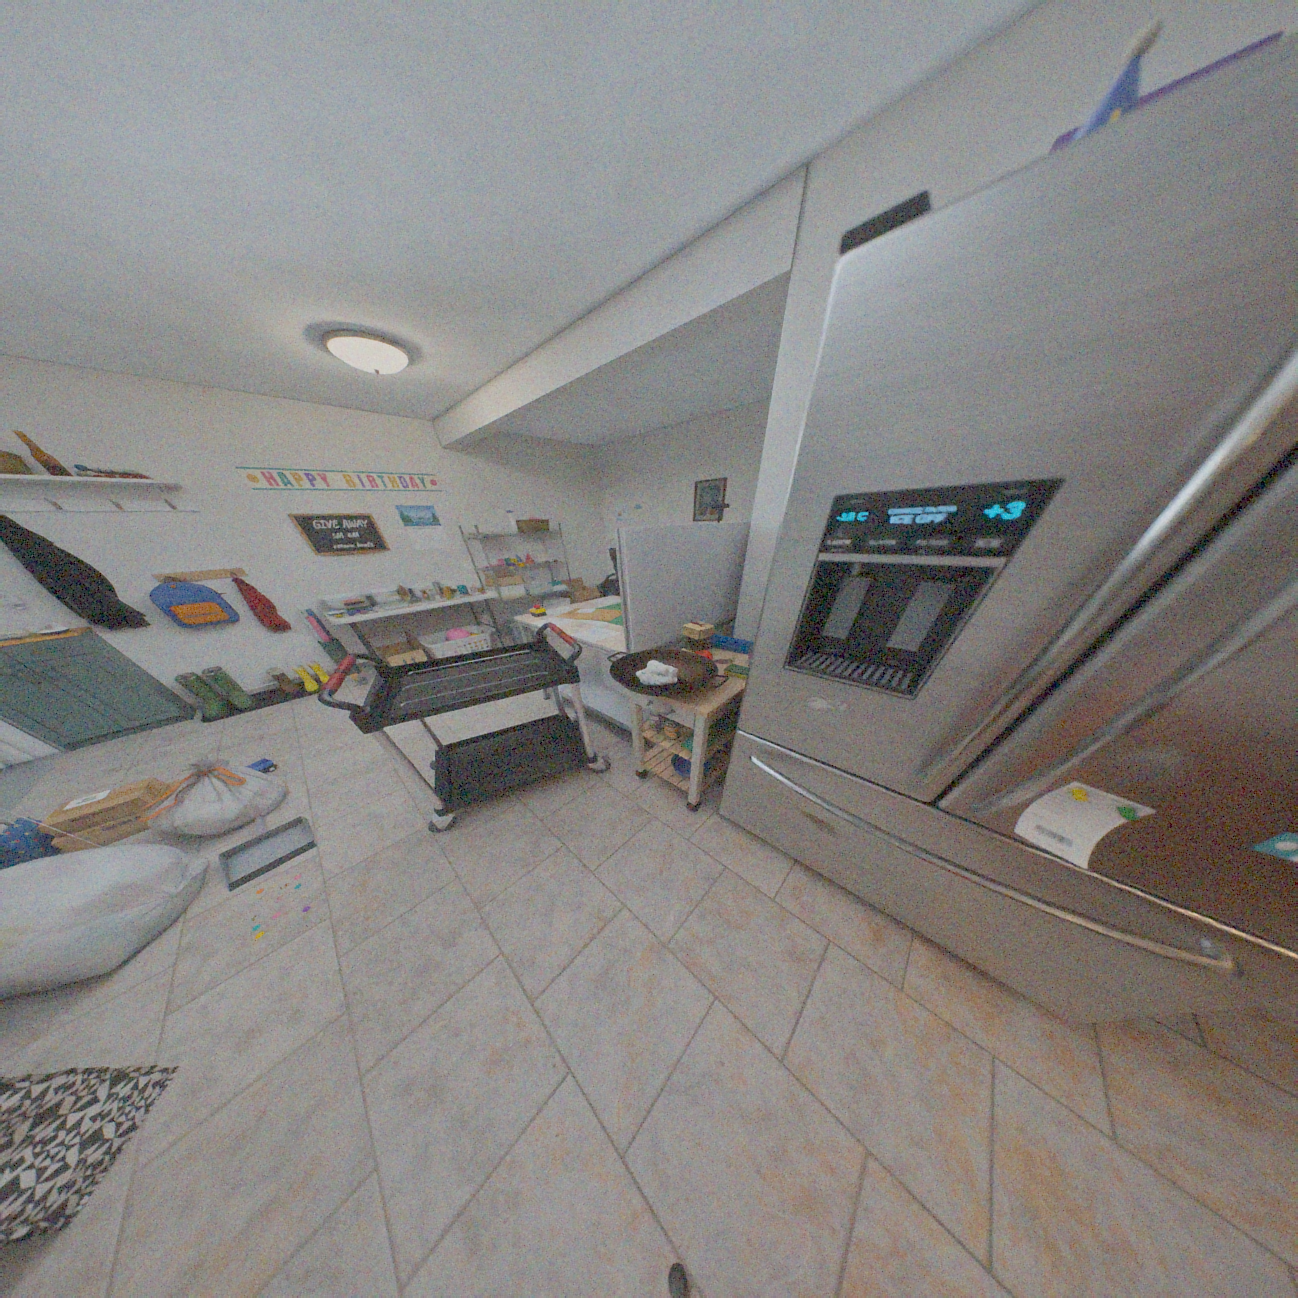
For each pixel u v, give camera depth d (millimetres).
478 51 595
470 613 3424
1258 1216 548
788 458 1143
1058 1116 645
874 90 672
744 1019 786
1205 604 346
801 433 499
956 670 520
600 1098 686
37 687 1749
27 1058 771
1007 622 453
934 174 707
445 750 1566
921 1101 667
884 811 746
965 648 498
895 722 626
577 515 3810
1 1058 773
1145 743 425
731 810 1180
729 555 1453
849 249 388
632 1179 600
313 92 641
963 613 498
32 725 1783
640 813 1357
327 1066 742
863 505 491
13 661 1668
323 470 2281
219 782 1300
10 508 1608
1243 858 419
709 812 1349
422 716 981
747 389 2192
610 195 864
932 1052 727
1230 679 359
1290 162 235
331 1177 613
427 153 752
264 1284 528
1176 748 410
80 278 1063
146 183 791
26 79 607
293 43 576
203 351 1500
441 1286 521
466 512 3004
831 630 688
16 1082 563
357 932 989
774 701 795
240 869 1189
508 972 887
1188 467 315
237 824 1331
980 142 658
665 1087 697
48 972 812
